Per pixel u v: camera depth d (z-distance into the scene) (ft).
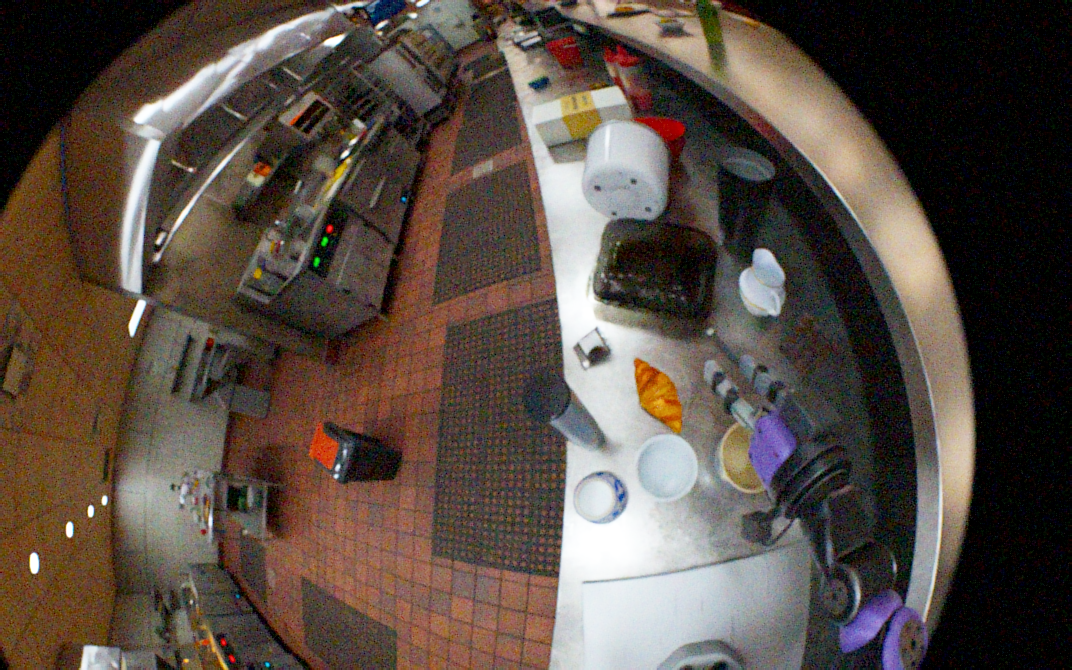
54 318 1.861
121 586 8.981
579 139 1.848
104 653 2.447
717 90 0.536
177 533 13.418
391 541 6.344
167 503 13.135
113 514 9.630
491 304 5.920
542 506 4.586
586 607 1.325
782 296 0.809
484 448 5.396
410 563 5.924
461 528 5.365
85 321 3.430
